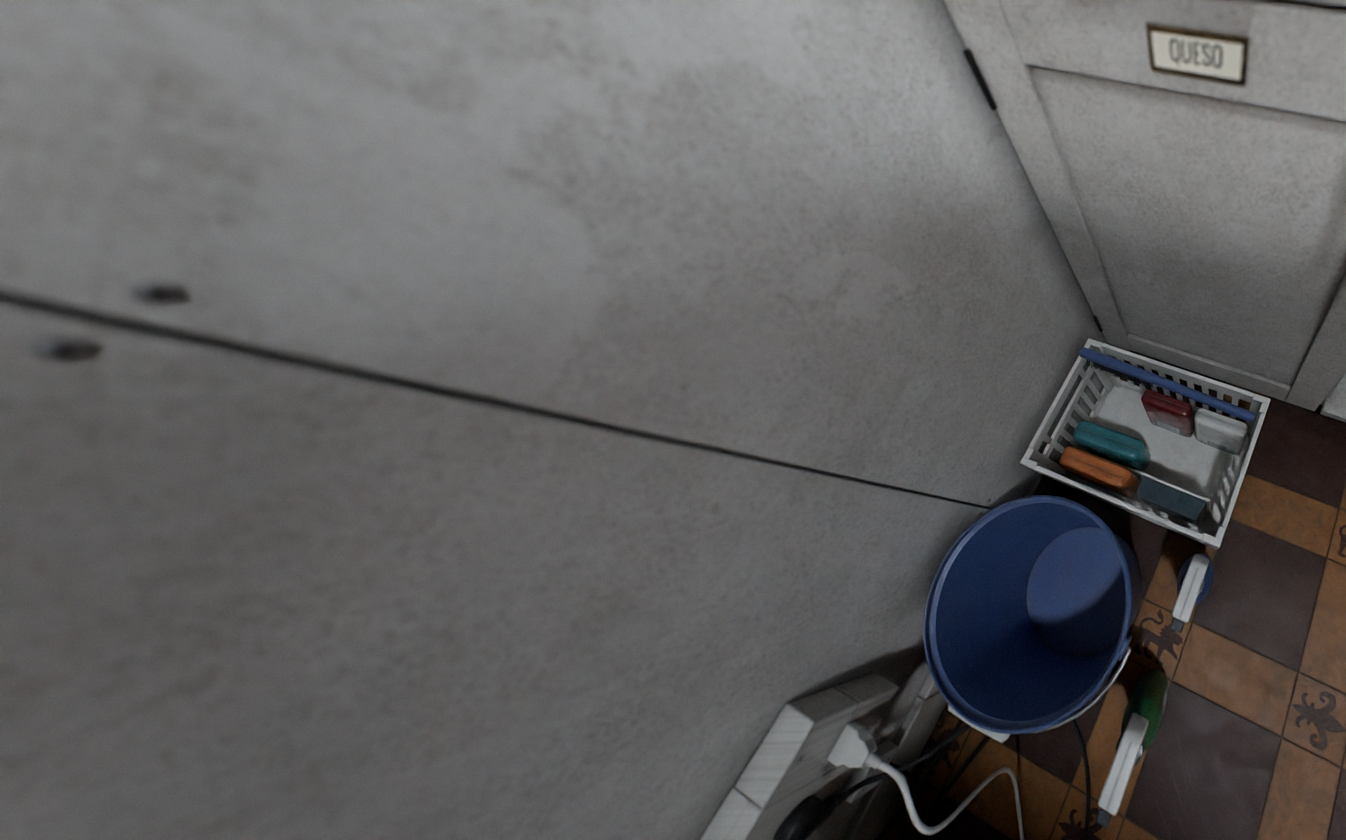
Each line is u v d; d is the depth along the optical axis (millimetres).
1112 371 726
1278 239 426
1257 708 673
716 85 234
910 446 457
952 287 439
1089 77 346
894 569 499
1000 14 319
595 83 197
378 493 181
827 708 430
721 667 345
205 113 133
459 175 174
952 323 455
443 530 200
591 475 240
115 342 132
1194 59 292
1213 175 386
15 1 111
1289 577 746
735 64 238
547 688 251
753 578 346
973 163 412
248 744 173
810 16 262
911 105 338
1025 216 508
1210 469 829
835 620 441
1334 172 337
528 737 251
